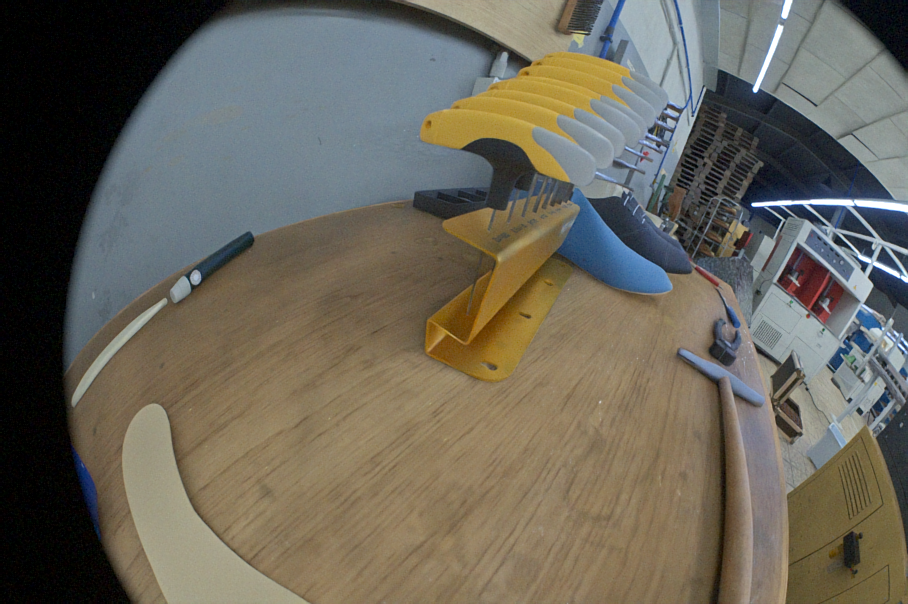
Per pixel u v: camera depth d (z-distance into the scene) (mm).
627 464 172
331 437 128
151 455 51
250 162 203
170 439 66
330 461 118
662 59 999
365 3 135
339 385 153
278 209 292
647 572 119
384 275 256
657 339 311
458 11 227
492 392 187
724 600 96
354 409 146
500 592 99
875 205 1443
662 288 366
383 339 193
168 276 156
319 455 118
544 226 211
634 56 791
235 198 214
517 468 151
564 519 135
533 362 221
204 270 156
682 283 539
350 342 181
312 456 116
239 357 134
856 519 555
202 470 75
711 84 2116
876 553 328
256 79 117
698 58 1492
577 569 115
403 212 411
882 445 636
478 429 163
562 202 315
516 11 289
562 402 198
